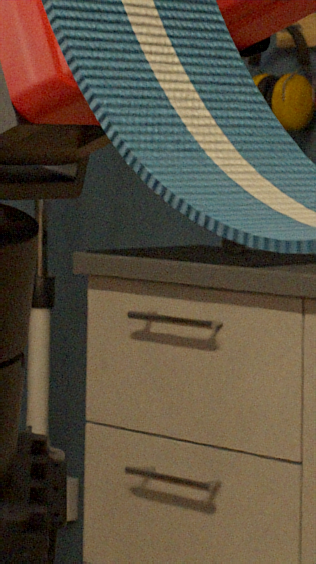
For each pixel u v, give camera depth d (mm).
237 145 293
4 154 601
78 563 3409
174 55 302
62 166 646
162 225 3272
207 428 2537
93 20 293
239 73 312
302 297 2378
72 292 3450
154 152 276
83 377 3417
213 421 2529
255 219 264
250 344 2482
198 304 2559
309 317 2404
